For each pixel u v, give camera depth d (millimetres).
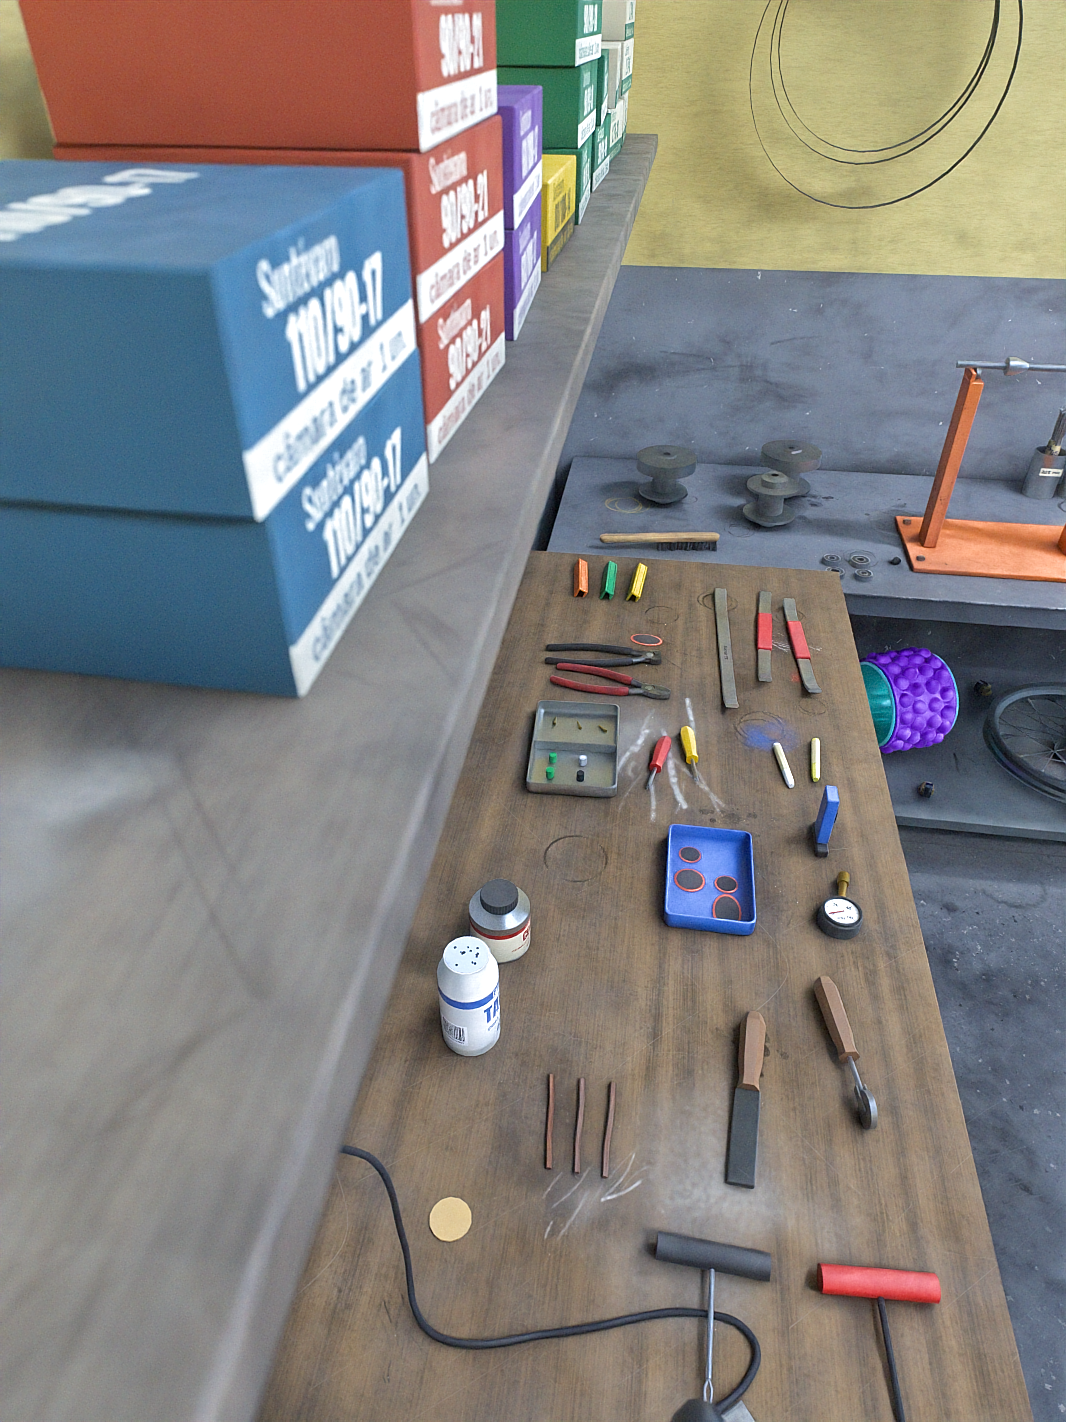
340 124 347
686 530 2186
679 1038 1029
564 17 761
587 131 871
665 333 2325
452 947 961
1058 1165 1822
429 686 283
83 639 278
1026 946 2242
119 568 260
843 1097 974
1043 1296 1638
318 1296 826
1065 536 2058
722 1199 891
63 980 199
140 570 259
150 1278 153
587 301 642
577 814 1312
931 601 1948
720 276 2227
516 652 1637
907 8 1878
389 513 343
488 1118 956
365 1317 813
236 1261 155
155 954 204
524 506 385
